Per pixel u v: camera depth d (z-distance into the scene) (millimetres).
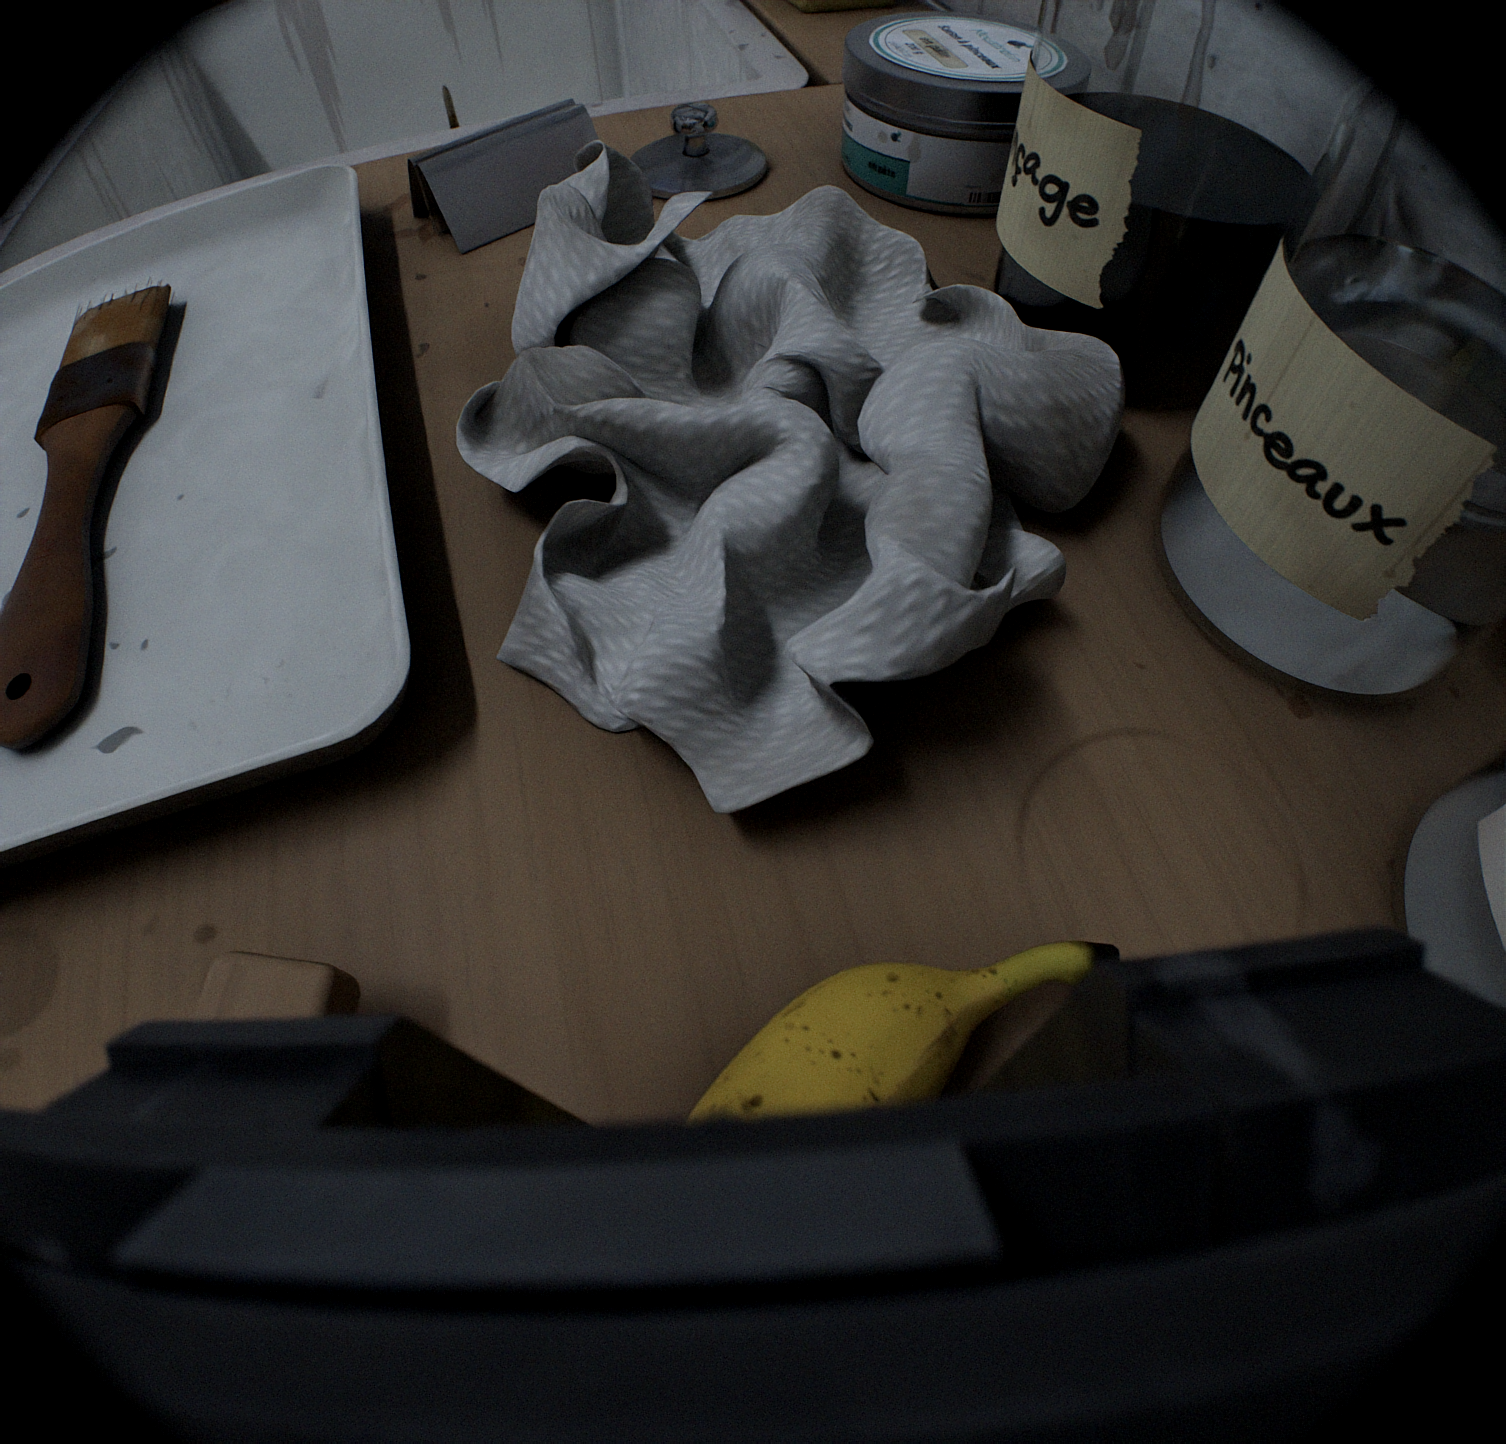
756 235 268
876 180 305
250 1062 59
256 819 182
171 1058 59
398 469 238
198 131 675
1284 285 145
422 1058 66
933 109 269
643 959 164
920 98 267
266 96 704
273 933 168
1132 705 191
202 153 682
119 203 517
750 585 191
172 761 186
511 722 193
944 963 163
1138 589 209
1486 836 135
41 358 280
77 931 168
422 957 165
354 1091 55
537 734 191
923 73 267
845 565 209
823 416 218
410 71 731
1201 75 157
